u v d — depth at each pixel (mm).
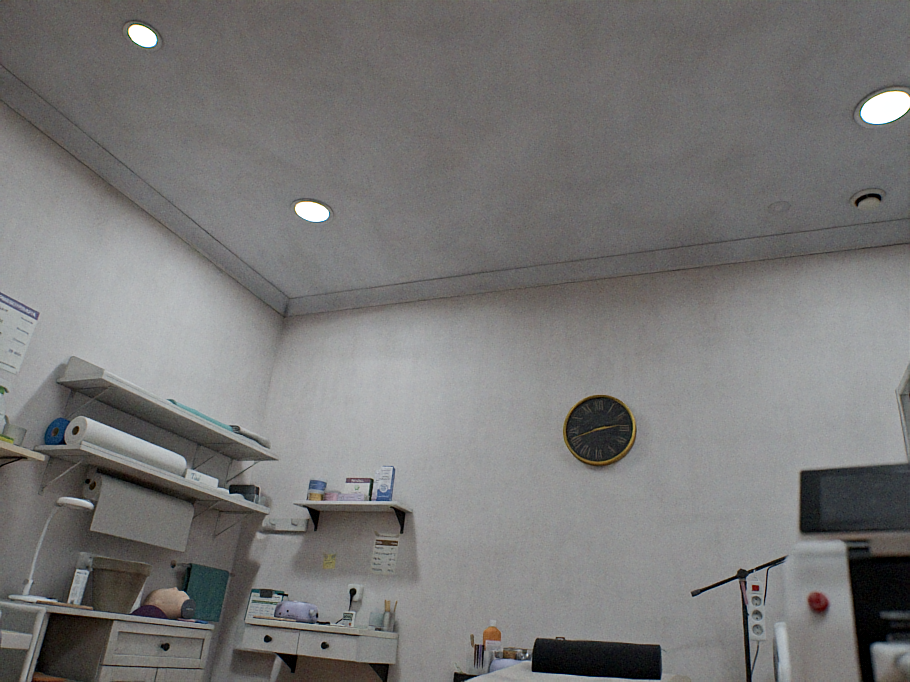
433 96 2734
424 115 2837
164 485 3264
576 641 2465
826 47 2334
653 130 2796
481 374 3781
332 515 3772
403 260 3926
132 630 2745
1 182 2789
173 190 3480
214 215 3662
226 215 3653
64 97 2901
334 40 2514
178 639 2974
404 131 2937
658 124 2762
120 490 3042
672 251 3575
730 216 3274
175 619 3135
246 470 4070
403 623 3359
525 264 3849
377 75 2656
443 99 2744
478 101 2738
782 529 2885
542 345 3710
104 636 2646
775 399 3121
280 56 2605
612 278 3715
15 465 2748
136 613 2913
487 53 2510
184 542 3366
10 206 2820
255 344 4251
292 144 3076
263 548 3855
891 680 1086
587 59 2493
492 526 3393
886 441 2866
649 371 3414
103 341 3207
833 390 3037
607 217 3375
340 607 3524
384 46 2521
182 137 3091
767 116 2661
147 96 2861
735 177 3012
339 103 2814
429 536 3500
